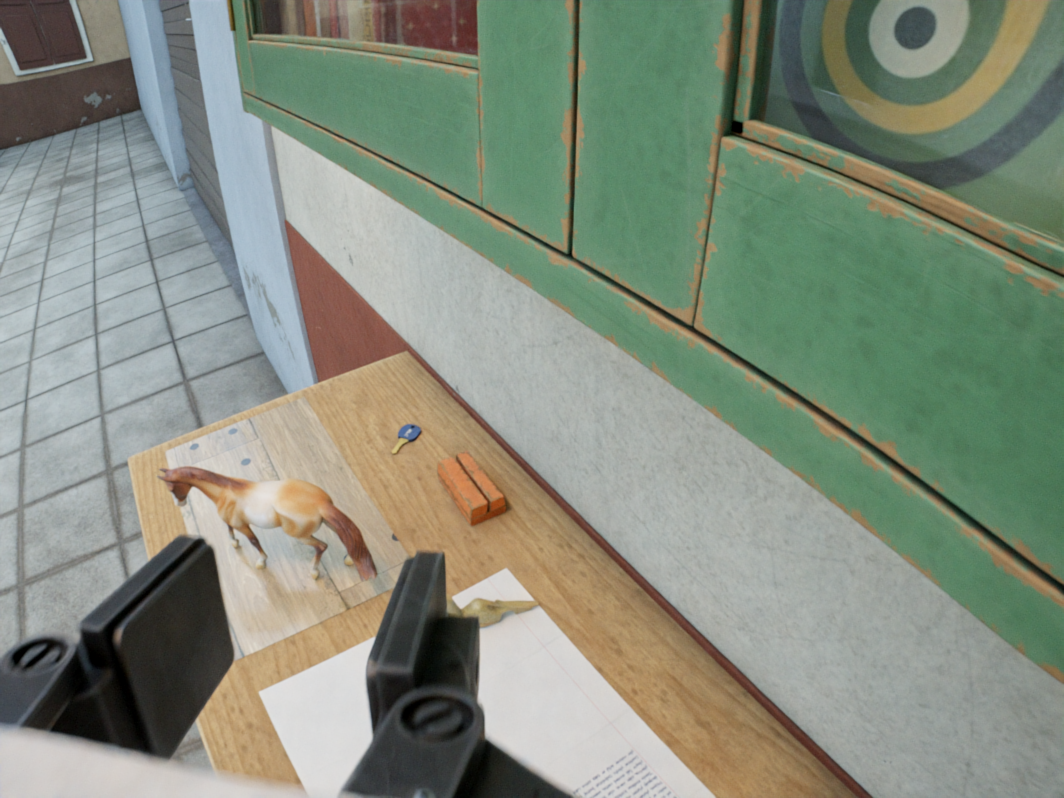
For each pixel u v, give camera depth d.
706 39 0.132
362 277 1.113
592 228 0.199
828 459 0.150
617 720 0.538
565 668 0.584
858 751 0.443
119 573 1.670
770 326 0.153
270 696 0.551
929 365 0.116
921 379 0.119
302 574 0.672
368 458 0.824
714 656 0.582
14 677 0.067
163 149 5.319
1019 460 0.102
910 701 0.381
